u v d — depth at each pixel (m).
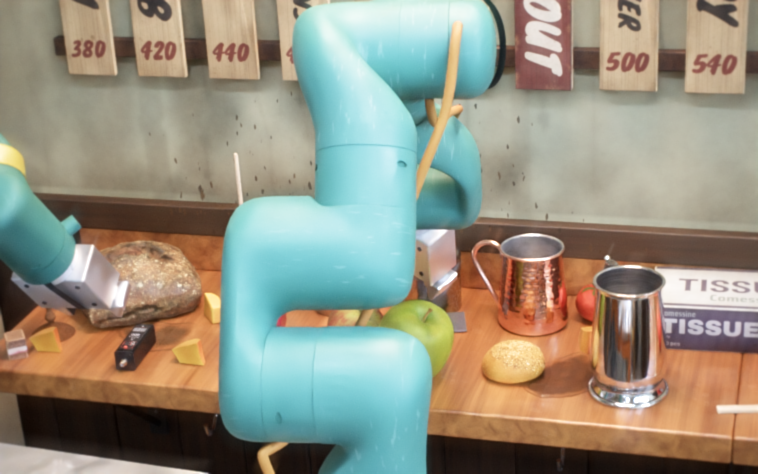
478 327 1.896
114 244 2.133
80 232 2.141
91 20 1.978
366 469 1.179
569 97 1.870
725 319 1.778
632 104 1.851
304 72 1.220
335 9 1.258
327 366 1.161
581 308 1.874
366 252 1.171
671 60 1.797
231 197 2.066
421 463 1.209
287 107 1.985
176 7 1.936
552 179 1.922
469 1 1.265
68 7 1.980
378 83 1.200
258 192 2.051
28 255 1.590
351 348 1.168
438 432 1.723
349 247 1.171
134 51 1.995
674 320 1.794
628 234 1.904
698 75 1.780
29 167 2.139
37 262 1.605
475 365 1.804
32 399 2.316
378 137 1.184
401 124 1.196
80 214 2.125
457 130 1.518
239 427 1.182
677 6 1.785
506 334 1.874
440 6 1.258
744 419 1.653
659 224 1.907
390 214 1.181
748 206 1.864
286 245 1.176
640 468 2.064
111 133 2.077
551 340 1.852
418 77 1.252
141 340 1.858
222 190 2.066
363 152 1.182
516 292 1.849
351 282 1.176
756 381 1.728
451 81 1.234
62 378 1.845
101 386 1.833
